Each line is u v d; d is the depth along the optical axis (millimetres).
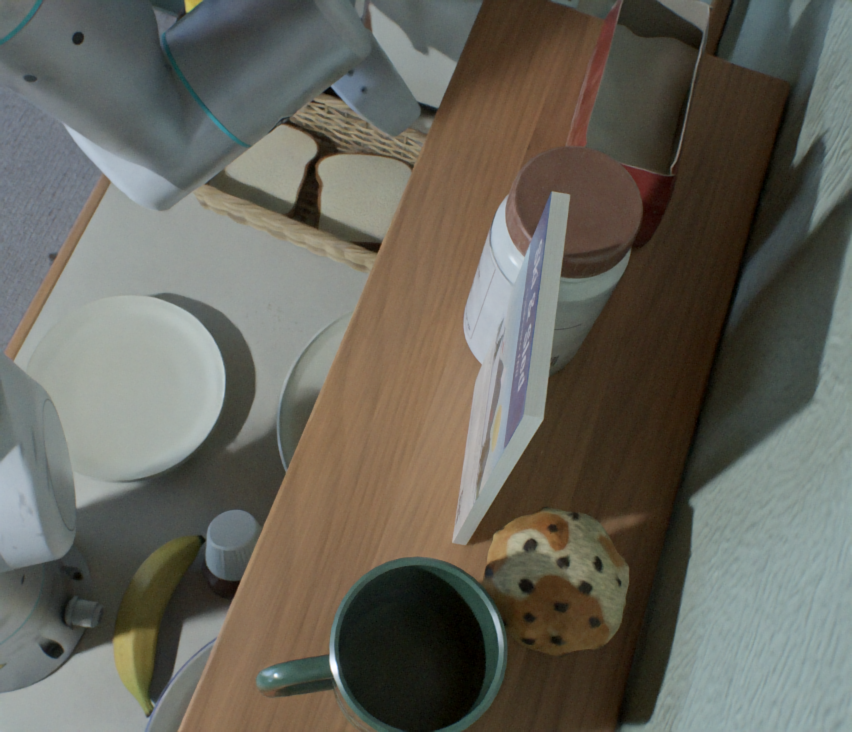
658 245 682
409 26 1133
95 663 1005
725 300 672
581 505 617
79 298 1135
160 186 787
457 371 640
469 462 583
